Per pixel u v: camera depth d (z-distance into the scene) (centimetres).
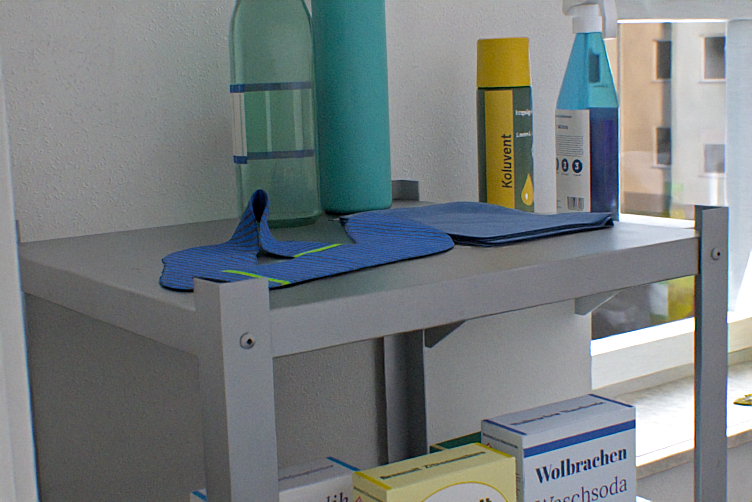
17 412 51.2
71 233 105.4
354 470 84.3
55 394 106.0
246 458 67.4
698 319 94.5
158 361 111.7
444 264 81.2
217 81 112.5
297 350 69.1
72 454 107.5
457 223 99.5
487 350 136.5
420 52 126.5
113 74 106.3
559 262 81.2
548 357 142.5
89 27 104.5
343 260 81.9
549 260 81.2
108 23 105.5
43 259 90.8
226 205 114.4
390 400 127.0
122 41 106.5
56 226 104.5
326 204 112.3
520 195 121.0
